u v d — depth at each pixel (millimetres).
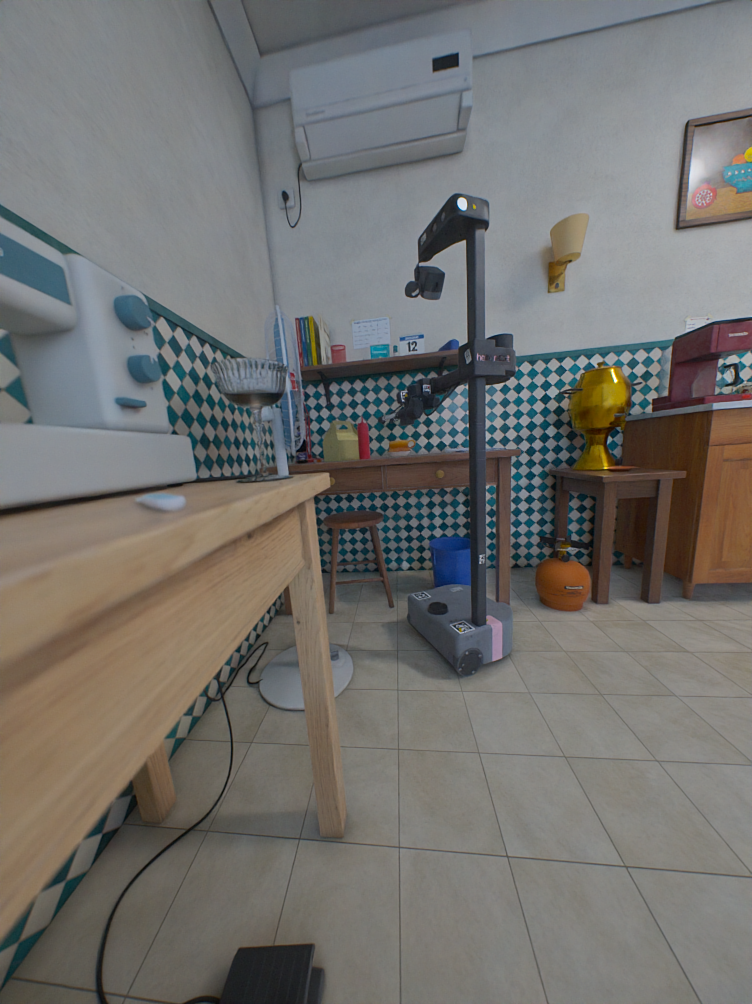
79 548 123
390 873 559
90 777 152
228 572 282
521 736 799
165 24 952
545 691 936
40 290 317
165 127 926
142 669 185
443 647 1065
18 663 126
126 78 791
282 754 799
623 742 763
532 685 963
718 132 1390
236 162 1372
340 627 1368
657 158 1438
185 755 817
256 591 334
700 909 490
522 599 1490
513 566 1872
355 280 1677
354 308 1704
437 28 1389
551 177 1496
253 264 1489
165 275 891
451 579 1515
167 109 939
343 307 1709
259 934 498
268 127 1591
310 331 1574
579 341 1611
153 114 879
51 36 612
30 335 366
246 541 318
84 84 676
